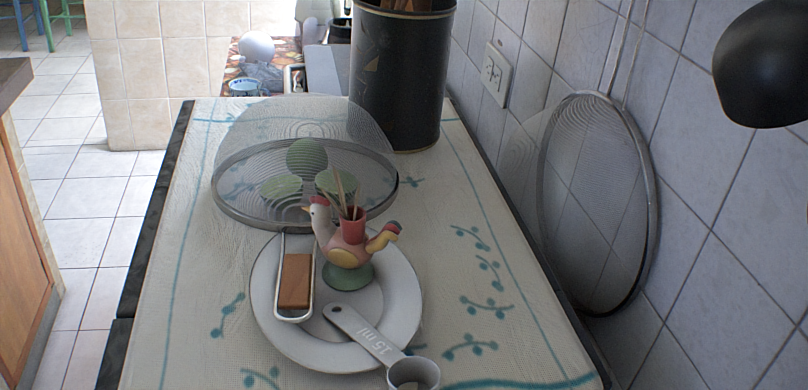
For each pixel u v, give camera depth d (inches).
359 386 15.00
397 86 23.78
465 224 21.78
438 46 23.45
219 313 16.73
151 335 15.65
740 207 15.94
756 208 15.30
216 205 21.16
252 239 19.78
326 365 14.86
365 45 23.35
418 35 22.63
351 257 17.17
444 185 23.92
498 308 18.16
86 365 64.02
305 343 15.40
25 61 56.36
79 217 86.99
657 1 19.28
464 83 41.24
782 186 14.31
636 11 20.58
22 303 59.63
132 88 98.23
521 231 21.74
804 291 13.58
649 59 20.04
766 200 14.91
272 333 15.56
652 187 19.62
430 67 23.76
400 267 18.45
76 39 151.89
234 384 14.63
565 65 26.36
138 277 17.65
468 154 26.29
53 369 62.68
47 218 85.76
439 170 24.88
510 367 16.07
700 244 17.77
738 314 16.03
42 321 64.79
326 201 16.87
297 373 15.23
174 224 19.93
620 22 21.71
